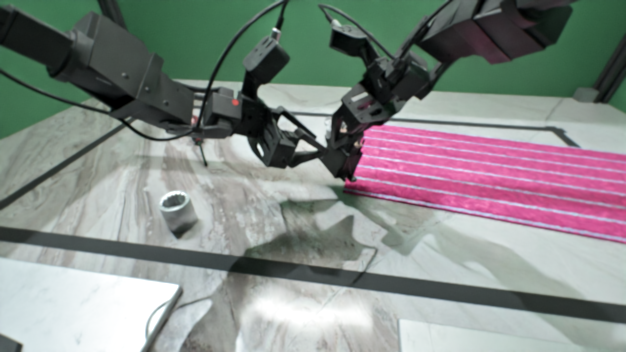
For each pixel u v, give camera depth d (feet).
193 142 2.147
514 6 0.653
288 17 2.811
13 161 1.942
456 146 2.051
